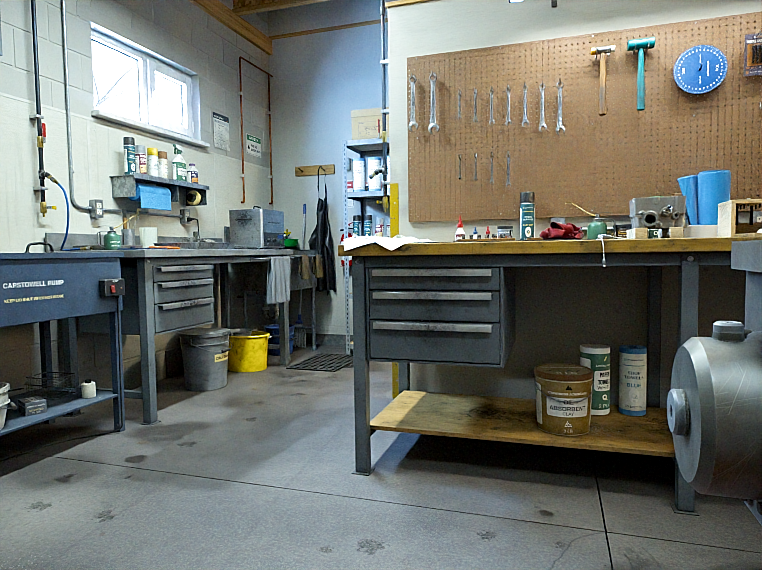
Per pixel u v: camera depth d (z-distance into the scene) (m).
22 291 2.144
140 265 2.721
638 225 1.844
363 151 4.865
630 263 1.771
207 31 4.213
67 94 2.983
